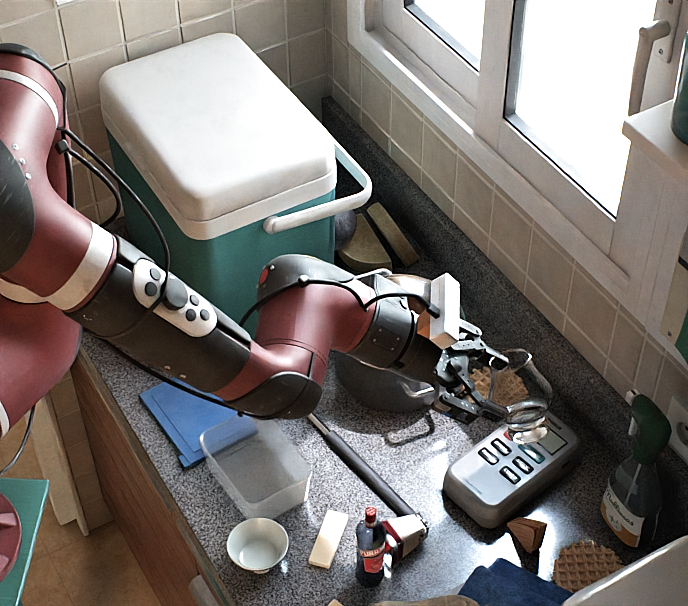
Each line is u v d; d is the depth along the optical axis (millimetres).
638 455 1619
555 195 1770
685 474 1698
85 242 1160
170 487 1813
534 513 1775
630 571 1340
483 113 1862
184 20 2050
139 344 1219
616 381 1798
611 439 1830
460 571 1709
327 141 1836
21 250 1123
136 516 2356
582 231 1743
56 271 1148
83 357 2081
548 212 1781
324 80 2299
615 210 1673
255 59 1982
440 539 1746
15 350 1453
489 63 1793
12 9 1870
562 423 1829
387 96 2108
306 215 1869
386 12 2087
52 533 2778
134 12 1989
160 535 2178
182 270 1925
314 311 1375
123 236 2194
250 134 1846
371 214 2135
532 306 1925
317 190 1866
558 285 1842
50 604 2650
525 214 1849
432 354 1461
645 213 1573
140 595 2665
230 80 1942
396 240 2106
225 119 1872
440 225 2066
